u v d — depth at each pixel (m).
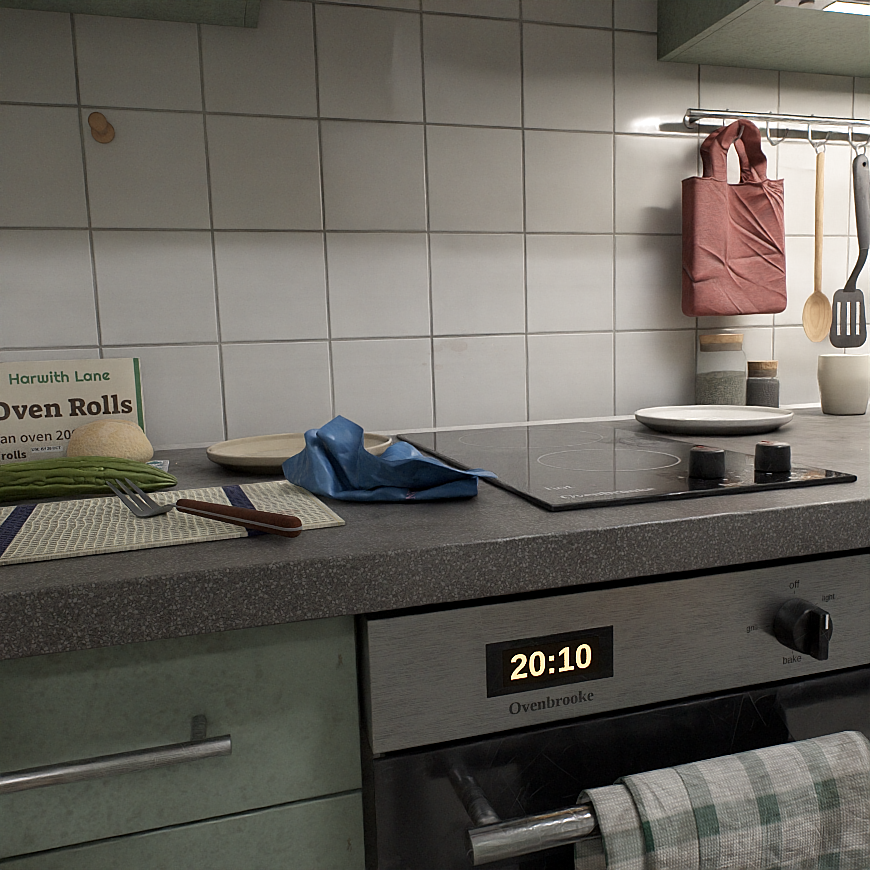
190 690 0.498
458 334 1.118
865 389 1.151
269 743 0.517
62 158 0.948
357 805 0.540
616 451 0.832
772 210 1.162
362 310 1.074
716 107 1.196
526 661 0.536
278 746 0.519
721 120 1.201
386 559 0.484
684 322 1.223
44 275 0.956
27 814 0.478
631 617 0.558
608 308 1.182
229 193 1.007
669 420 0.995
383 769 0.515
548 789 0.554
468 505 0.609
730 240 1.164
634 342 1.201
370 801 0.564
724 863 0.508
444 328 1.111
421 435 1.033
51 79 0.935
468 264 1.111
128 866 0.499
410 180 1.073
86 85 0.946
